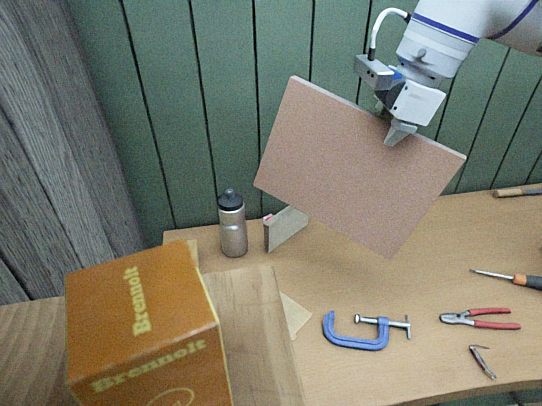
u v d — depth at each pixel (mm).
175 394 180
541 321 867
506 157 1224
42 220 517
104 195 802
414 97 537
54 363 269
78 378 144
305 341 824
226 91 907
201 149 990
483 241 1078
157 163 992
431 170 607
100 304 171
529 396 876
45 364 269
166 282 181
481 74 1016
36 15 594
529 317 874
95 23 769
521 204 1216
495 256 1030
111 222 827
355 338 813
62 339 284
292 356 271
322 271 987
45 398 251
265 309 303
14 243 444
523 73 1040
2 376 264
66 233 593
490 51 979
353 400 724
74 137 673
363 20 868
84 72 775
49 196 548
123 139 933
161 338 157
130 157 966
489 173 1254
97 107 833
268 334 285
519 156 1232
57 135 600
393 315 878
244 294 316
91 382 148
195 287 178
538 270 989
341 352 803
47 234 527
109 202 831
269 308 304
